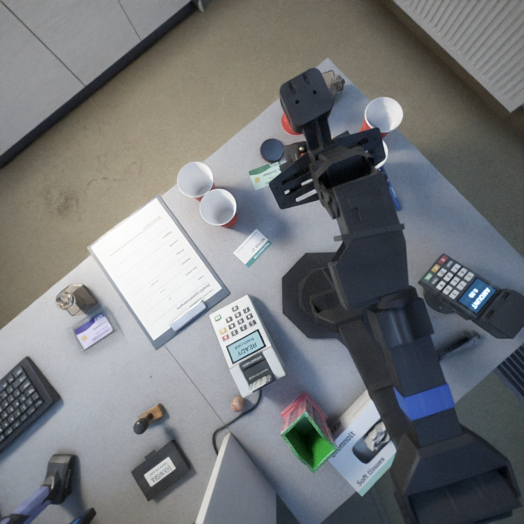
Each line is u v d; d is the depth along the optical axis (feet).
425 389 0.788
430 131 4.650
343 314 1.537
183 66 5.015
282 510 3.556
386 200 0.755
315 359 2.067
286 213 2.185
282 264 2.148
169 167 4.843
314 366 2.062
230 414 2.062
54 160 4.975
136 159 4.891
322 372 2.055
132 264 2.202
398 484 0.804
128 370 2.135
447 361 2.014
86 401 2.130
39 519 2.065
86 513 1.619
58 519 2.057
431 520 0.769
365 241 0.764
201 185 2.198
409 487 0.776
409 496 0.815
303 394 2.022
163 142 4.894
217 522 1.361
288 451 2.015
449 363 2.012
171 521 2.013
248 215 2.201
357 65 4.835
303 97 0.892
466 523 0.753
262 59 4.944
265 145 2.211
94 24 4.082
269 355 1.852
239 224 2.198
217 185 2.239
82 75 4.535
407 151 2.180
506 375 4.209
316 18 4.963
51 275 4.771
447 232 2.103
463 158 4.576
